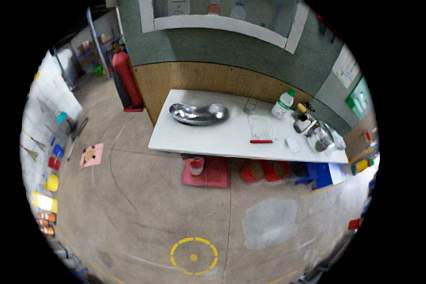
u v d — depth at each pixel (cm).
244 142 41.0
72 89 214.6
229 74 45.6
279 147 40.8
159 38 30.2
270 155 38.7
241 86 50.6
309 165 103.3
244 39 28.6
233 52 35.1
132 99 58.2
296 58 27.4
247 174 107.5
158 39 30.5
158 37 29.7
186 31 28.1
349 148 72.0
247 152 39.0
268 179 115.1
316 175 95.8
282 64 33.4
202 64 42.4
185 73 47.2
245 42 29.7
